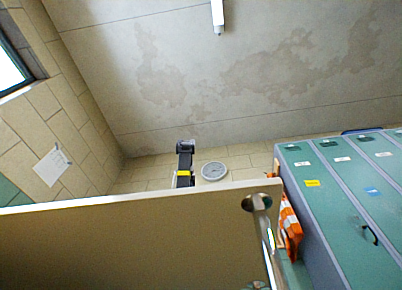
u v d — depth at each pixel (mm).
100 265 794
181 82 2120
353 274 918
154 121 2417
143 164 2605
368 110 2352
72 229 623
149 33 1832
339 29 1827
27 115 1420
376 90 2198
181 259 766
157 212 570
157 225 613
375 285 873
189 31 1825
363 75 2093
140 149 2687
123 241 674
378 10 1739
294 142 1743
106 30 1814
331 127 2496
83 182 1886
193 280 906
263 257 423
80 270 823
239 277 888
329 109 2338
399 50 1944
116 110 2319
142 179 2374
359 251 989
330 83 2143
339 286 942
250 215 584
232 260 776
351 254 984
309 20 1781
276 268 393
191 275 868
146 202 540
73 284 923
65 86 1820
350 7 1724
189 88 2162
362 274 912
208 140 2604
